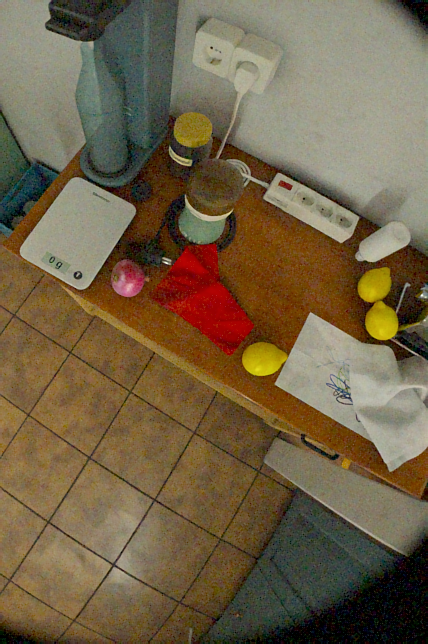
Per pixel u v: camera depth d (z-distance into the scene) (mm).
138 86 576
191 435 1406
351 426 601
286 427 1185
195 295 653
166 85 633
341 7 398
